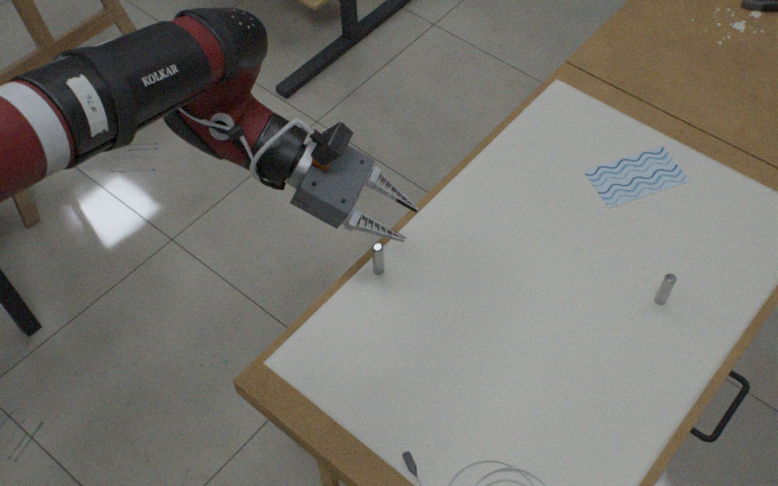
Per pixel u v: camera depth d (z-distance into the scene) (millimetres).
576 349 1285
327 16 2955
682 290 1347
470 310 1326
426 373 1262
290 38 2888
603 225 1423
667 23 1720
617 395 1241
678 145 1528
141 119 837
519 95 2728
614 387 1249
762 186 1471
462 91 2739
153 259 2354
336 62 2820
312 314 1322
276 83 2761
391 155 2579
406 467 1177
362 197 2482
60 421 2076
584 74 1636
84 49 815
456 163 2559
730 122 1560
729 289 1349
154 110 847
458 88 2747
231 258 2355
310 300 2274
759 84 1616
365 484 1164
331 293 1345
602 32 1706
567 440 1201
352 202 1080
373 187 1133
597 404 1233
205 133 1041
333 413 1225
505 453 1189
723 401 2103
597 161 1506
